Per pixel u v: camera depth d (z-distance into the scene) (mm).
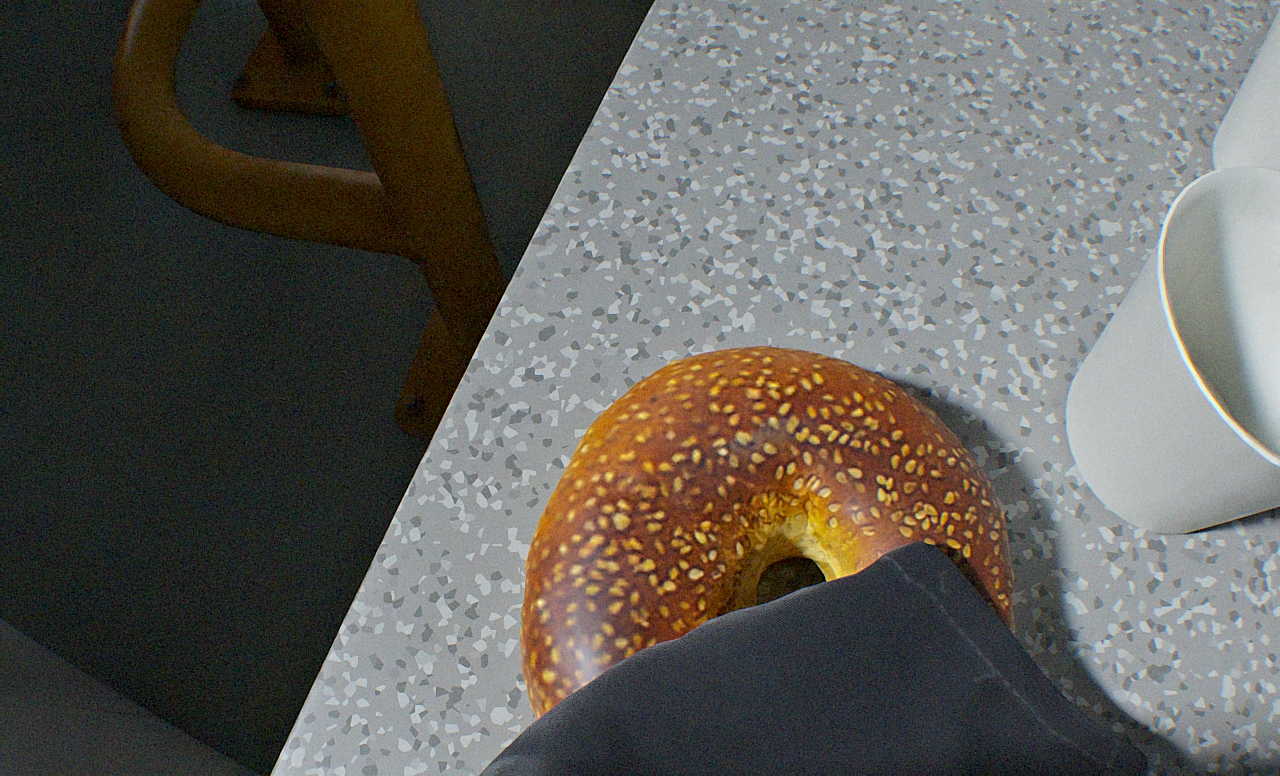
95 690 947
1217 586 157
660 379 167
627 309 199
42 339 1371
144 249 1385
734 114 210
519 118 1331
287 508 1201
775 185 202
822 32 214
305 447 1223
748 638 139
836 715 136
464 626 184
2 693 725
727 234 200
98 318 1361
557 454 192
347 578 1156
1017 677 142
